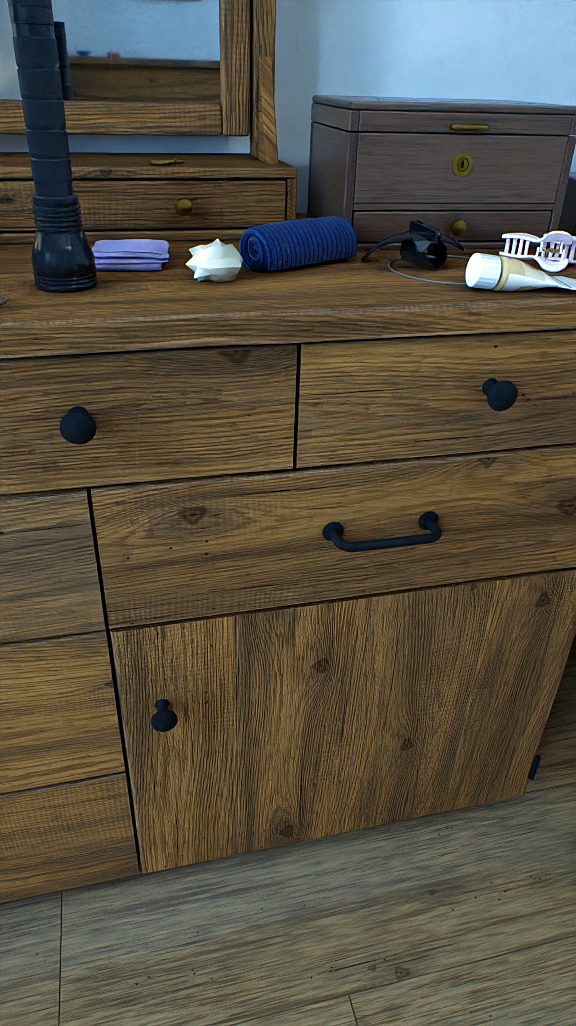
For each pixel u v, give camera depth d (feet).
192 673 2.688
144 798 2.993
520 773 3.568
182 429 2.158
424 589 2.756
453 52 3.286
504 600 2.886
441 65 3.303
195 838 3.217
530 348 2.300
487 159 2.631
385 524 2.535
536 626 3.016
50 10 1.805
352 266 2.494
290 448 2.282
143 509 2.270
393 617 2.786
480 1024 2.995
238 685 2.779
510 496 2.606
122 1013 2.994
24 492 2.145
